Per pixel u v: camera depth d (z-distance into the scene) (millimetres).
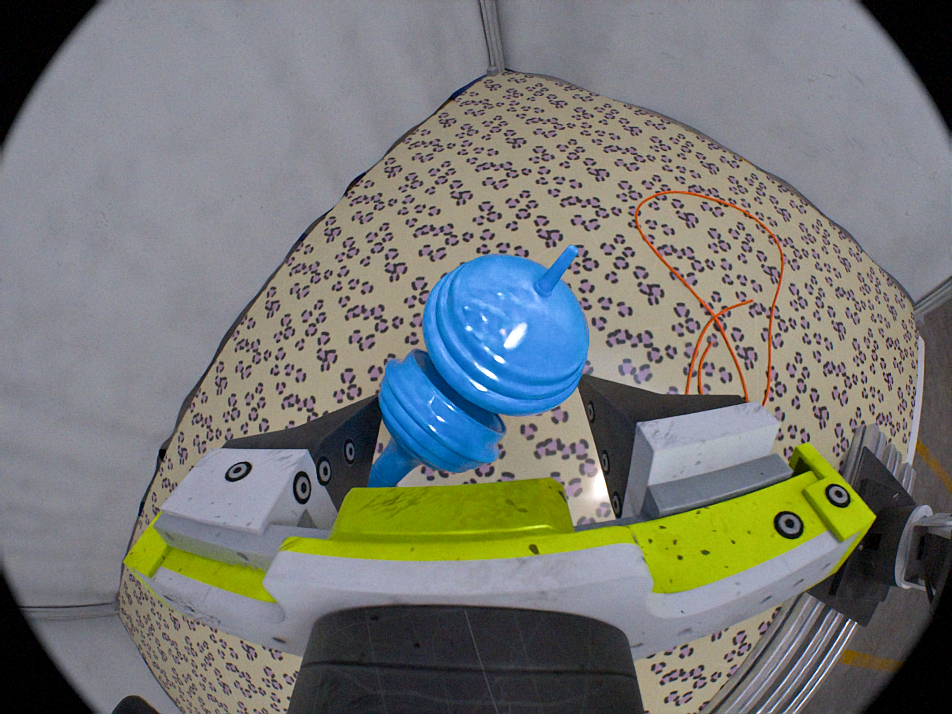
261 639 51
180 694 272
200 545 54
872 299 317
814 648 177
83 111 117
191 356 416
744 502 59
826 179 327
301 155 398
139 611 335
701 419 72
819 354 319
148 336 334
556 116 500
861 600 169
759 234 382
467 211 455
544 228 429
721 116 396
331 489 89
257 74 267
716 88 360
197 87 223
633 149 455
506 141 492
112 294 261
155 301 328
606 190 436
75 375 242
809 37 163
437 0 374
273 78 288
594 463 336
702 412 75
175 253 325
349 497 50
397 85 453
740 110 358
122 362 313
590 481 332
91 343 257
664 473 69
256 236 421
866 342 304
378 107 455
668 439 69
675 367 351
